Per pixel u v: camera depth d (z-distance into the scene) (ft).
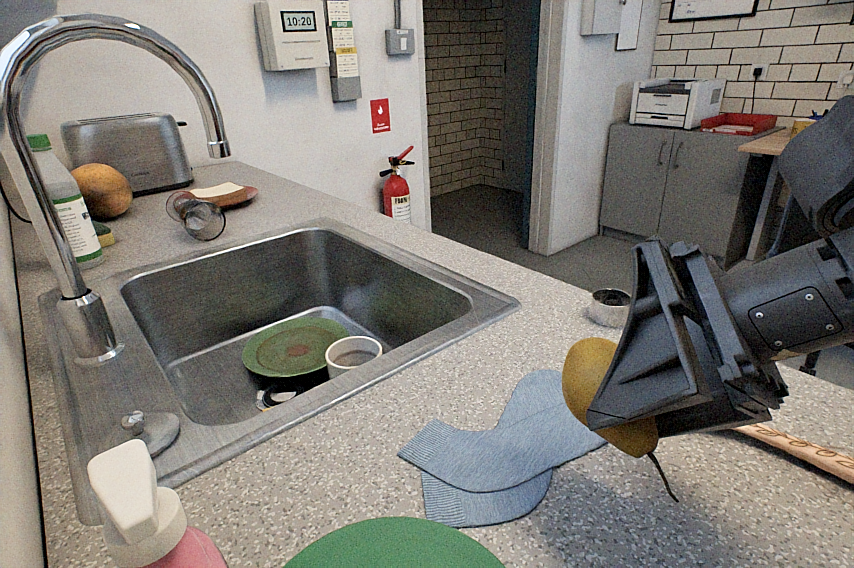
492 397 1.567
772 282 0.872
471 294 2.198
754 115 8.908
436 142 13.681
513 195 14.000
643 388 0.956
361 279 2.926
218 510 1.221
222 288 2.882
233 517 1.201
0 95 1.450
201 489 1.283
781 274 0.867
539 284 2.274
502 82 13.420
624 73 9.672
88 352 1.799
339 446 1.402
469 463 1.306
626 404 0.973
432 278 2.380
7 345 1.714
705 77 9.535
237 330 3.009
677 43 9.729
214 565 0.789
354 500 1.231
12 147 1.502
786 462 1.280
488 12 13.038
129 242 3.070
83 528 1.194
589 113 9.345
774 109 8.846
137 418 1.409
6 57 1.438
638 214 9.959
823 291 0.816
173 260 2.735
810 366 6.038
